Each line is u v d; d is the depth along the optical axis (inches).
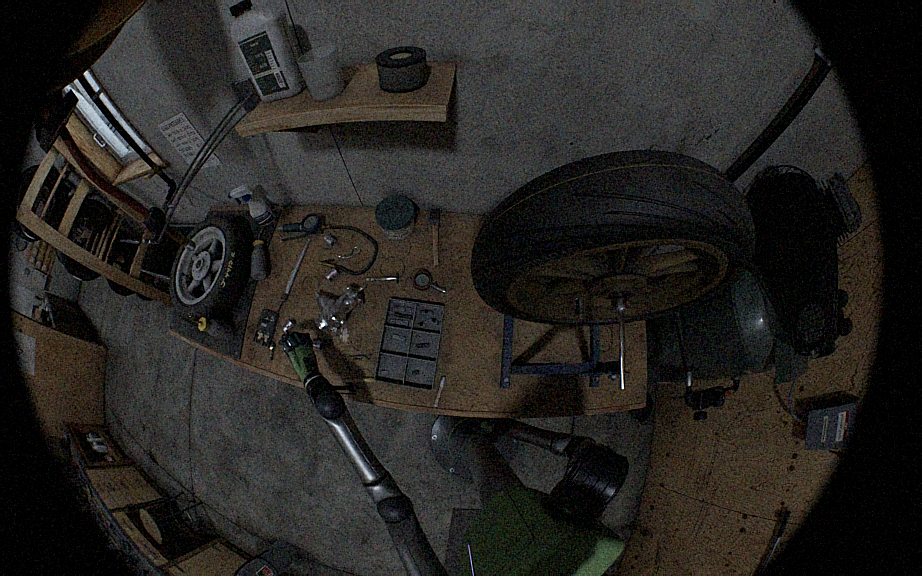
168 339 59.49
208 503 38.41
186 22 7.63
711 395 19.20
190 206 38.09
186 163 25.91
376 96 14.46
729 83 9.45
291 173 30.47
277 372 28.24
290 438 52.77
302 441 52.81
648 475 45.79
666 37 9.43
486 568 9.78
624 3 8.58
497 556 10.31
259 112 14.81
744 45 5.48
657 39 9.98
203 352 59.41
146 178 23.00
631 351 29.52
